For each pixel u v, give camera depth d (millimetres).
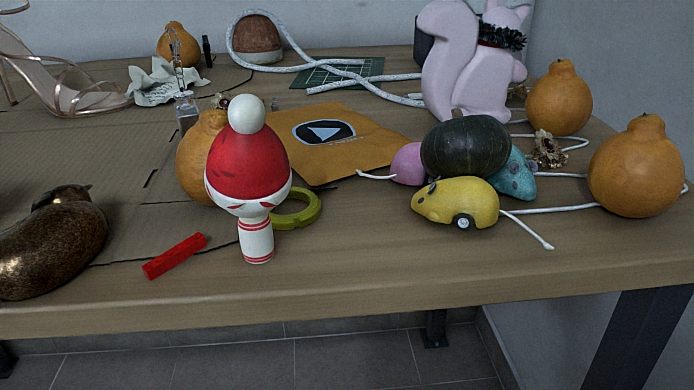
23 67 581
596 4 681
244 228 307
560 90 456
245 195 271
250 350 1246
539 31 861
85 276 314
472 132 338
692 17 504
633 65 612
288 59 805
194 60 720
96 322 297
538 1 855
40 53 833
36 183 427
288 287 302
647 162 320
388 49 852
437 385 1138
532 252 327
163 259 313
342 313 313
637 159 323
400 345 1251
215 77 711
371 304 311
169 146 492
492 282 311
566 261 317
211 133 352
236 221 365
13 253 280
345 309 311
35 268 284
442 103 487
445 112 494
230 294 298
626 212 342
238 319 307
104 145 499
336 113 558
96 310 292
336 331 1282
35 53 832
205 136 351
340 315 313
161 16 823
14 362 1202
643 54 591
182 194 403
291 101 614
